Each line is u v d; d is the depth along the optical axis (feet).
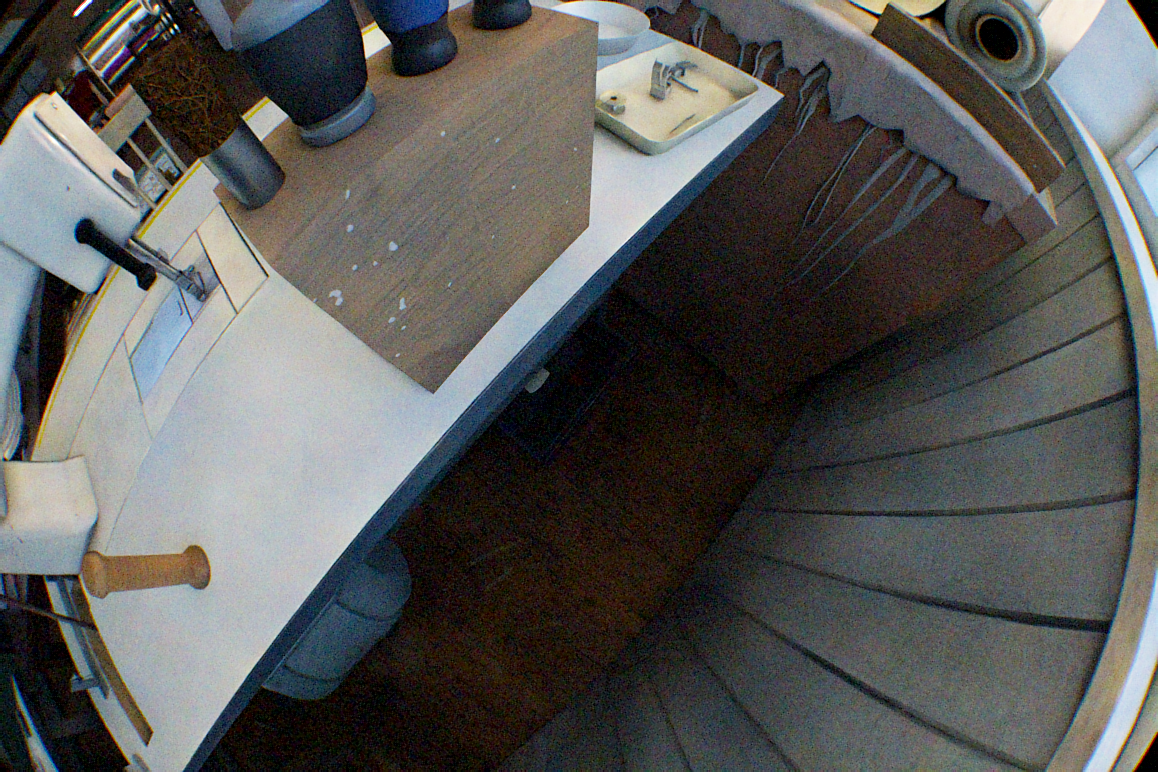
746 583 2.088
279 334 0.799
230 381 0.770
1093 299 0.546
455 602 2.942
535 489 3.189
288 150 0.331
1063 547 0.427
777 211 1.652
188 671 0.560
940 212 0.981
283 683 1.077
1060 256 0.781
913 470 1.362
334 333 0.795
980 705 0.399
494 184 0.491
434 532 3.096
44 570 0.391
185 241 0.913
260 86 0.234
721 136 0.947
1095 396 0.476
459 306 0.632
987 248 0.889
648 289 3.161
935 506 1.092
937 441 1.297
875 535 1.348
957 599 0.726
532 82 0.397
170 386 0.770
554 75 0.414
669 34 1.222
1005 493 0.764
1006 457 0.833
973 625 0.603
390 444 0.731
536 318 0.796
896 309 1.491
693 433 3.297
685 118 0.959
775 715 1.059
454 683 2.742
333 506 0.698
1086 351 0.557
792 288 1.976
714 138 0.944
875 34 0.695
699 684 1.648
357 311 0.433
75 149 0.240
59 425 0.735
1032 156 0.521
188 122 0.178
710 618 2.126
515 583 2.989
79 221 0.324
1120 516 0.256
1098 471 0.391
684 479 3.197
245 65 0.207
